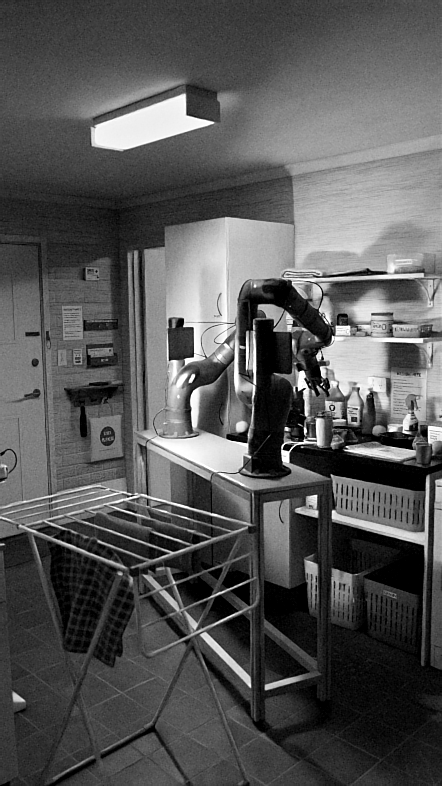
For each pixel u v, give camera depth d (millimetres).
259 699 2595
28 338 4839
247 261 3802
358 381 3835
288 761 2388
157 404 5487
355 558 3822
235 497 3751
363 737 2516
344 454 3196
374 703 2736
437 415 3506
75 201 4986
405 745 2461
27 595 3843
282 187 4098
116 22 1958
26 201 4747
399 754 2411
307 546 3604
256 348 2680
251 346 2782
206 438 3497
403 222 3545
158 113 2637
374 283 3704
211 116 2602
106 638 2018
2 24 1950
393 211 3580
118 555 2207
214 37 2083
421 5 1866
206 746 2480
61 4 1831
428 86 2572
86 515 5269
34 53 2182
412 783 2257
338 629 3385
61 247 4964
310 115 2959
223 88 2577
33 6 1838
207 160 3841
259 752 2441
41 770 2352
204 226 3785
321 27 2016
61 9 1862
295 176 4020
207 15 1922
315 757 2406
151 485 5507
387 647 3193
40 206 4824
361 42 2134
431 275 3289
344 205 3795
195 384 3496
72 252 5031
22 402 4842
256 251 3847
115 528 2199
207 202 4566
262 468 2689
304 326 2917
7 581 4047
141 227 5088
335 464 3724
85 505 5256
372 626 3269
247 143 3455
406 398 3508
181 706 2740
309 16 1937
